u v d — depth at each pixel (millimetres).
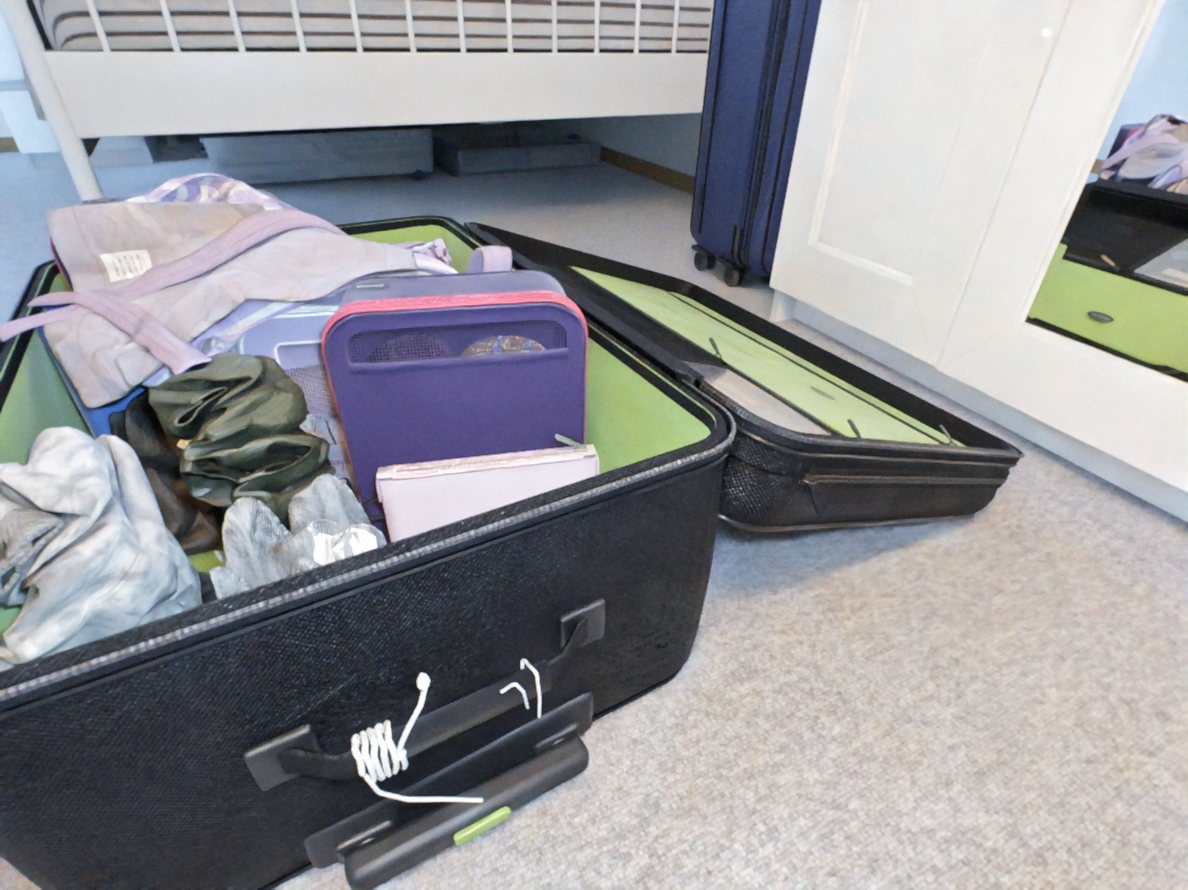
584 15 1461
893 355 1090
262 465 449
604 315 608
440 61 1341
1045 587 678
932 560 709
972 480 669
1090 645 615
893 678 579
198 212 618
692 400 474
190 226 618
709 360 769
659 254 1635
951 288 899
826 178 1052
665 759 511
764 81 1165
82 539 361
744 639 613
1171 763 516
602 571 419
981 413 971
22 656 317
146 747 310
